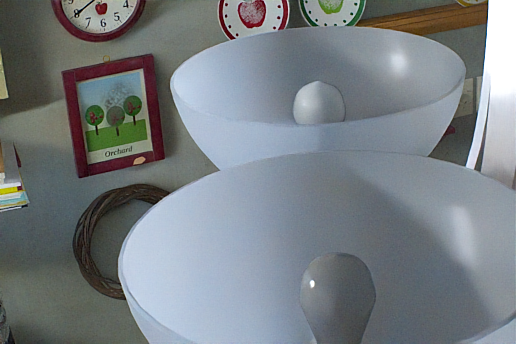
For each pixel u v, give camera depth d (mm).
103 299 2756
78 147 2535
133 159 2607
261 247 678
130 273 576
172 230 637
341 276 565
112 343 2820
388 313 661
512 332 490
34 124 2493
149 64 2526
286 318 665
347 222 686
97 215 2604
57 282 2682
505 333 483
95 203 2606
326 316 567
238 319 651
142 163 2621
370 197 683
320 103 832
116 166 2595
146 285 596
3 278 2615
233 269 665
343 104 846
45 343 2736
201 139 794
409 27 2724
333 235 686
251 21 2591
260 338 650
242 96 935
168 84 2595
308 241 686
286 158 681
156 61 2559
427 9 2796
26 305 2670
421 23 2735
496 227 622
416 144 768
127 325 2817
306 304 574
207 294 645
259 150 752
